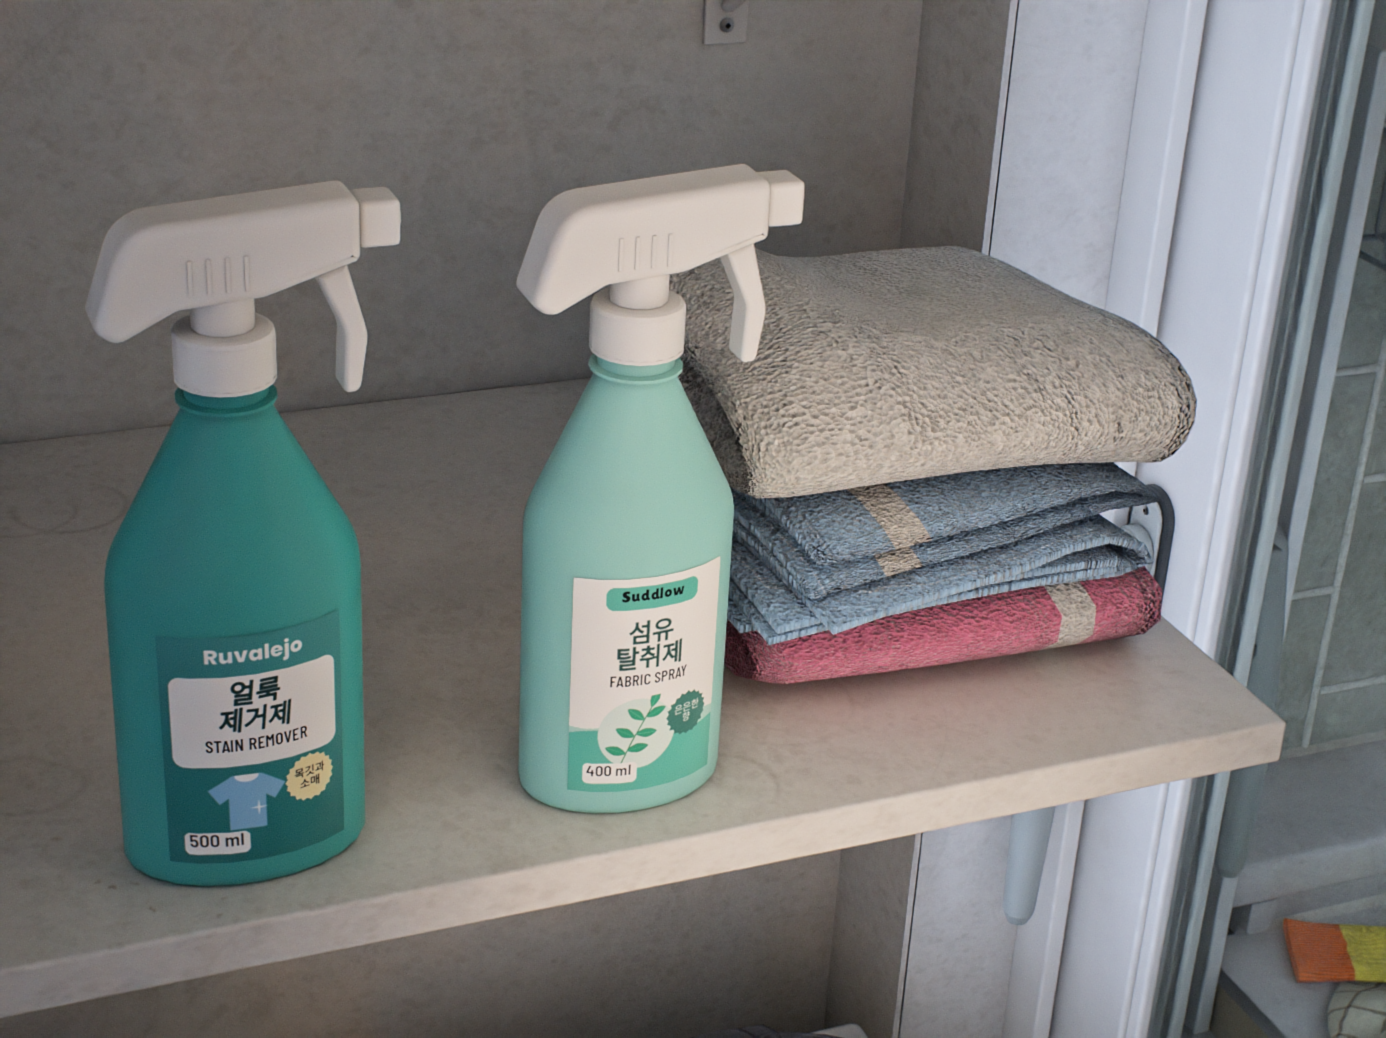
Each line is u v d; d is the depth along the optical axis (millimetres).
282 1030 1345
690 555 816
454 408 1181
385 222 735
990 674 965
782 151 1214
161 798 785
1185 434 926
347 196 726
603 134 1169
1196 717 942
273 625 762
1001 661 975
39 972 762
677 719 846
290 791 793
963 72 1176
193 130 1086
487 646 964
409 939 1352
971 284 992
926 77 1213
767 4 1172
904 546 894
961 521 909
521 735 856
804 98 1205
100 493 1074
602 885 840
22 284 1087
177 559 746
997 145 1157
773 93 1196
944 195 1212
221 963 789
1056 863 1357
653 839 844
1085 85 1161
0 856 813
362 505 1076
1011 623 933
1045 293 986
